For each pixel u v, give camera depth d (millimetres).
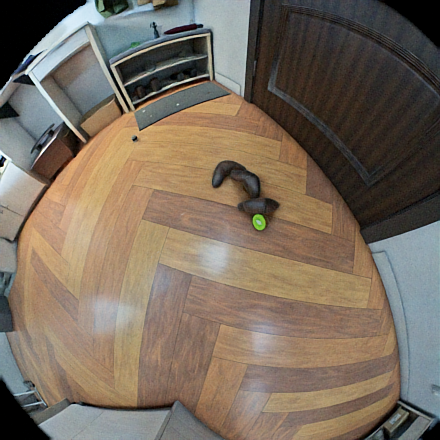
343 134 388
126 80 526
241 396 375
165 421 220
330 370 396
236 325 451
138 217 530
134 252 497
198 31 364
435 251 206
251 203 478
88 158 620
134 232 515
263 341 438
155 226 523
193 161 592
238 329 448
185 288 476
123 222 524
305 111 459
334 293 478
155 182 567
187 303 464
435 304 199
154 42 328
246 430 311
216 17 271
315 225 537
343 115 337
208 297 471
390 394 277
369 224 483
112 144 637
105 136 663
